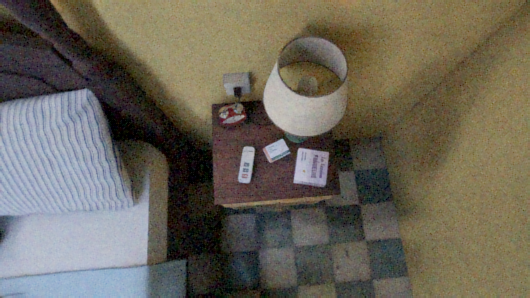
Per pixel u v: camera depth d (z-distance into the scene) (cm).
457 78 105.9
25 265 100.4
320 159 105.5
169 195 170.5
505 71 85.0
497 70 87.8
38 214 105.5
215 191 107.9
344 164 175.1
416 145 138.6
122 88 83.1
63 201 93.5
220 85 105.4
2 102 82.5
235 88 99.4
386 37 86.5
